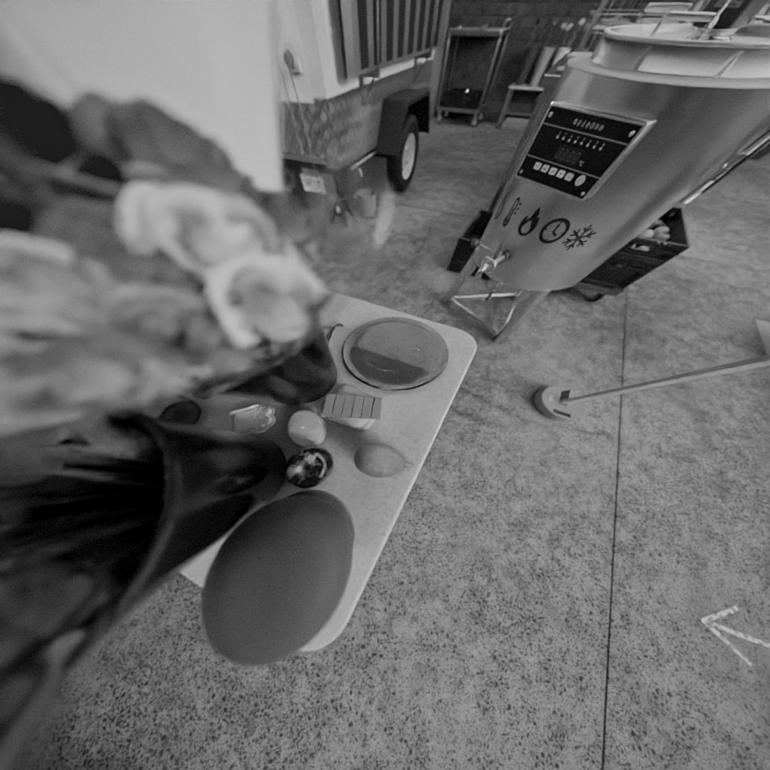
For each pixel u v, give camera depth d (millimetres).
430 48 1648
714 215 2031
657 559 830
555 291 1551
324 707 666
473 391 1176
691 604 769
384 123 1702
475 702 668
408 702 669
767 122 442
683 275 1623
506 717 654
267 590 169
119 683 692
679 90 408
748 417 1095
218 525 181
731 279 1598
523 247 783
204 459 175
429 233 1923
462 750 627
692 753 621
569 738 635
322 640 252
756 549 842
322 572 180
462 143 2992
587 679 688
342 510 278
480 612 764
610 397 1153
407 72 1706
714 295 1518
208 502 165
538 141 571
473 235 1742
